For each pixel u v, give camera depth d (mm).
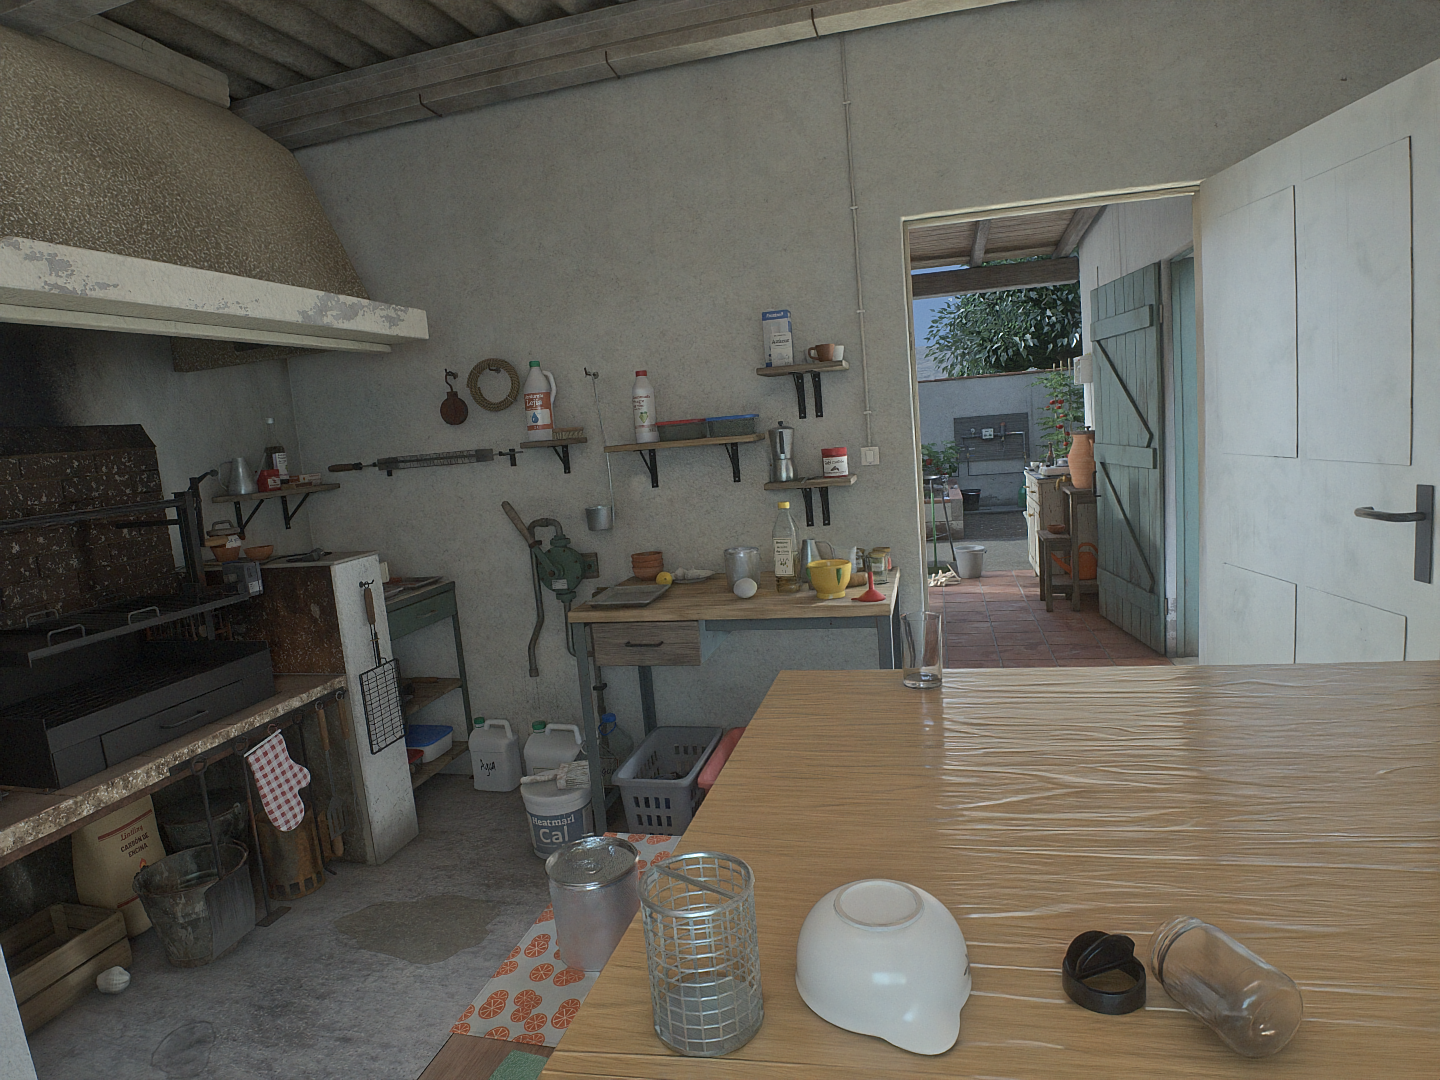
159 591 2772
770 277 2924
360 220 3295
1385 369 1834
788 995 603
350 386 3420
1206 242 2521
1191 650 4276
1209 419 2600
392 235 3269
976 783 924
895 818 861
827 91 2780
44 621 2307
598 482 3203
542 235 3111
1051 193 2656
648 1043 565
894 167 2765
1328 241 1979
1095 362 4986
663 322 3045
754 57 2822
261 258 2327
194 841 2642
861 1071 524
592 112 2991
